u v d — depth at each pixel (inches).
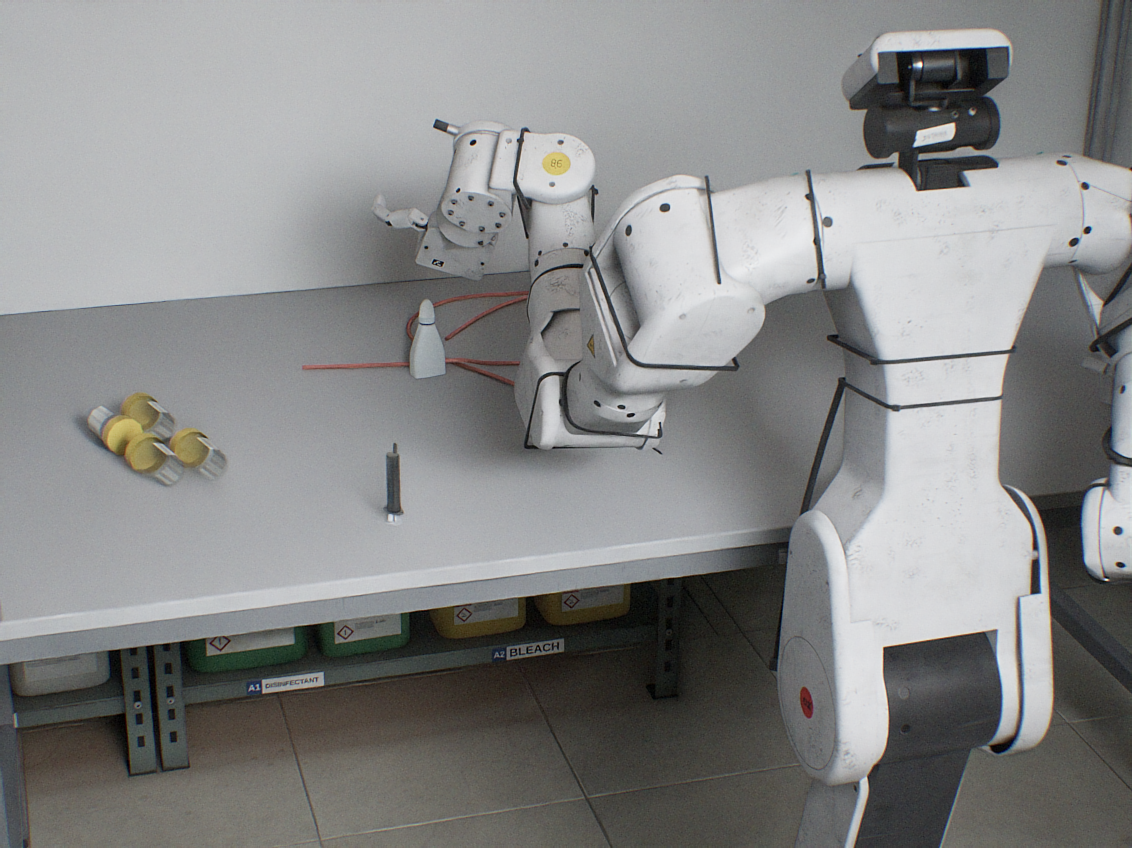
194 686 117.98
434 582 77.19
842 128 110.25
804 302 104.47
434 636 123.63
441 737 123.26
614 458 86.44
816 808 79.30
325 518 80.80
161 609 74.36
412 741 122.81
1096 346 72.54
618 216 68.10
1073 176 68.98
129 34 97.37
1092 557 68.71
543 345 77.61
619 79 105.41
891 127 66.89
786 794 118.21
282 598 75.60
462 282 106.55
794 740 75.09
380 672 121.20
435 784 118.63
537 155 81.85
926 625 71.65
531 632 124.24
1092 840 114.56
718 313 65.82
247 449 86.77
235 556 77.70
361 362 96.06
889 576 70.58
